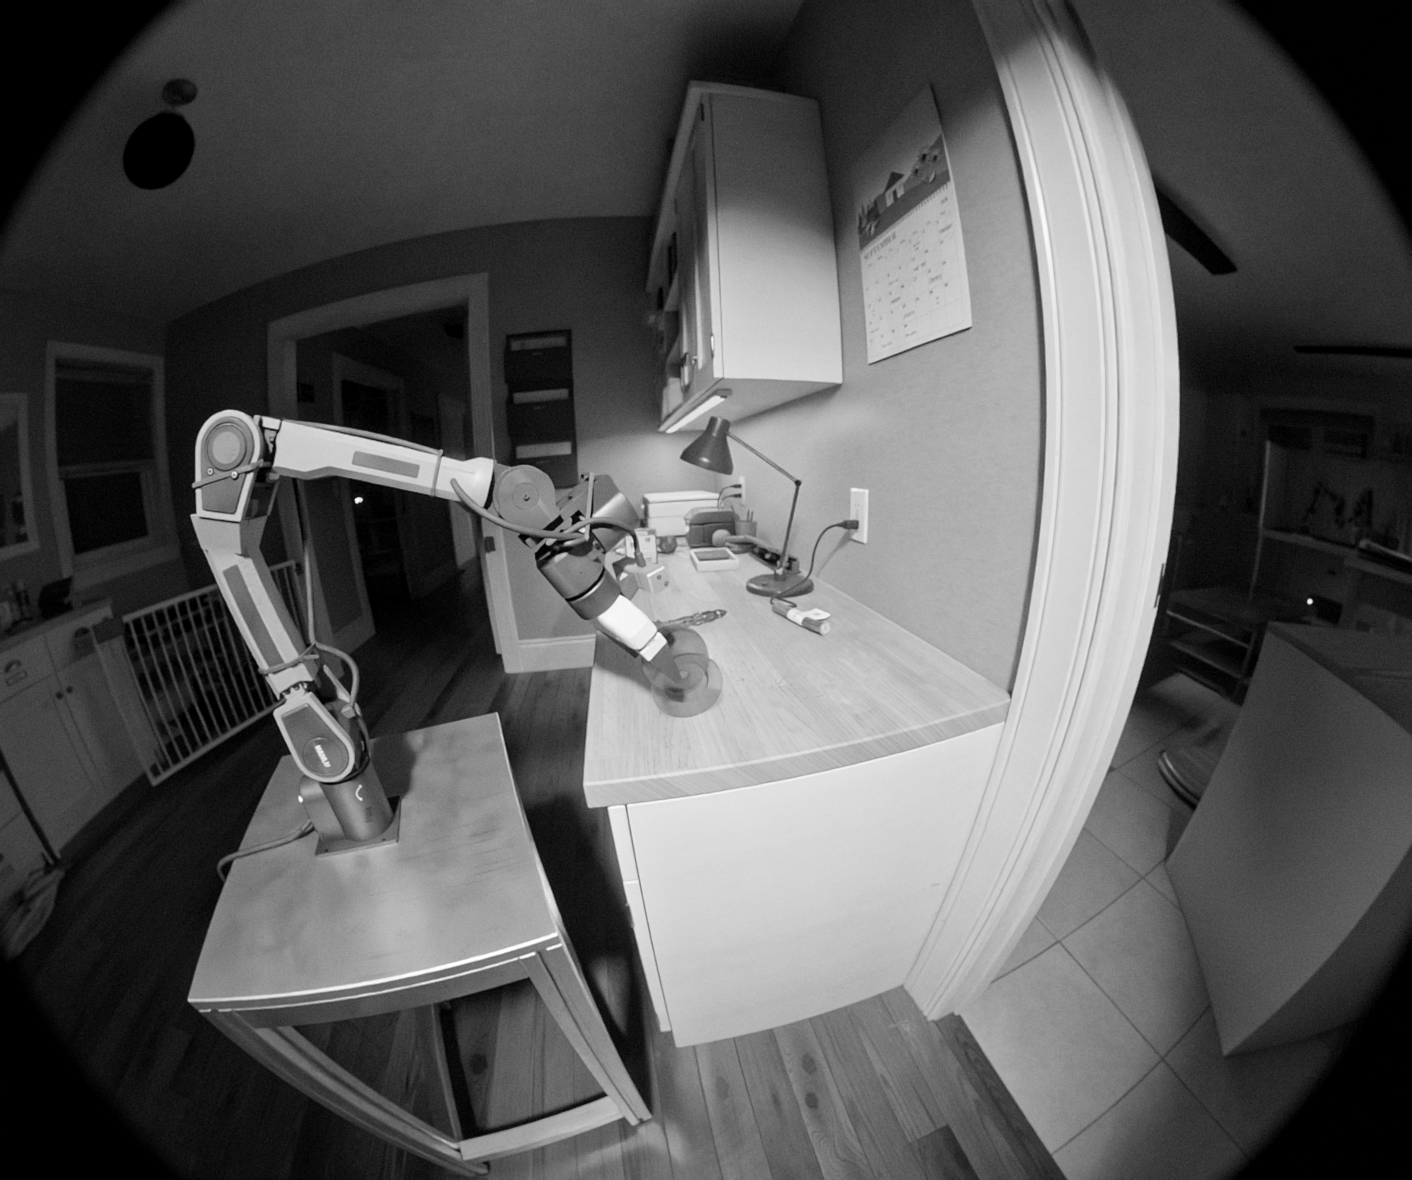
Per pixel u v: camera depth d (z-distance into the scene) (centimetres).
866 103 57.6
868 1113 46.5
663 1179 37.3
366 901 29.2
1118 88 20.4
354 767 35.5
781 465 137.2
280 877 28.7
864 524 91.4
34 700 52.5
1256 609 143.2
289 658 30.7
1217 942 45.1
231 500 24.4
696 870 48.9
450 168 122.7
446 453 494.9
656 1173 38.4
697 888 49.8
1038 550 46.4
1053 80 23.5
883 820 53.0
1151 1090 28.3
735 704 57.7
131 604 132.6
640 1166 39.5
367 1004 21.9
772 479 146.7
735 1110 50.4
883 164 59.6
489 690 217.5
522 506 39.6
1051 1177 22.8
